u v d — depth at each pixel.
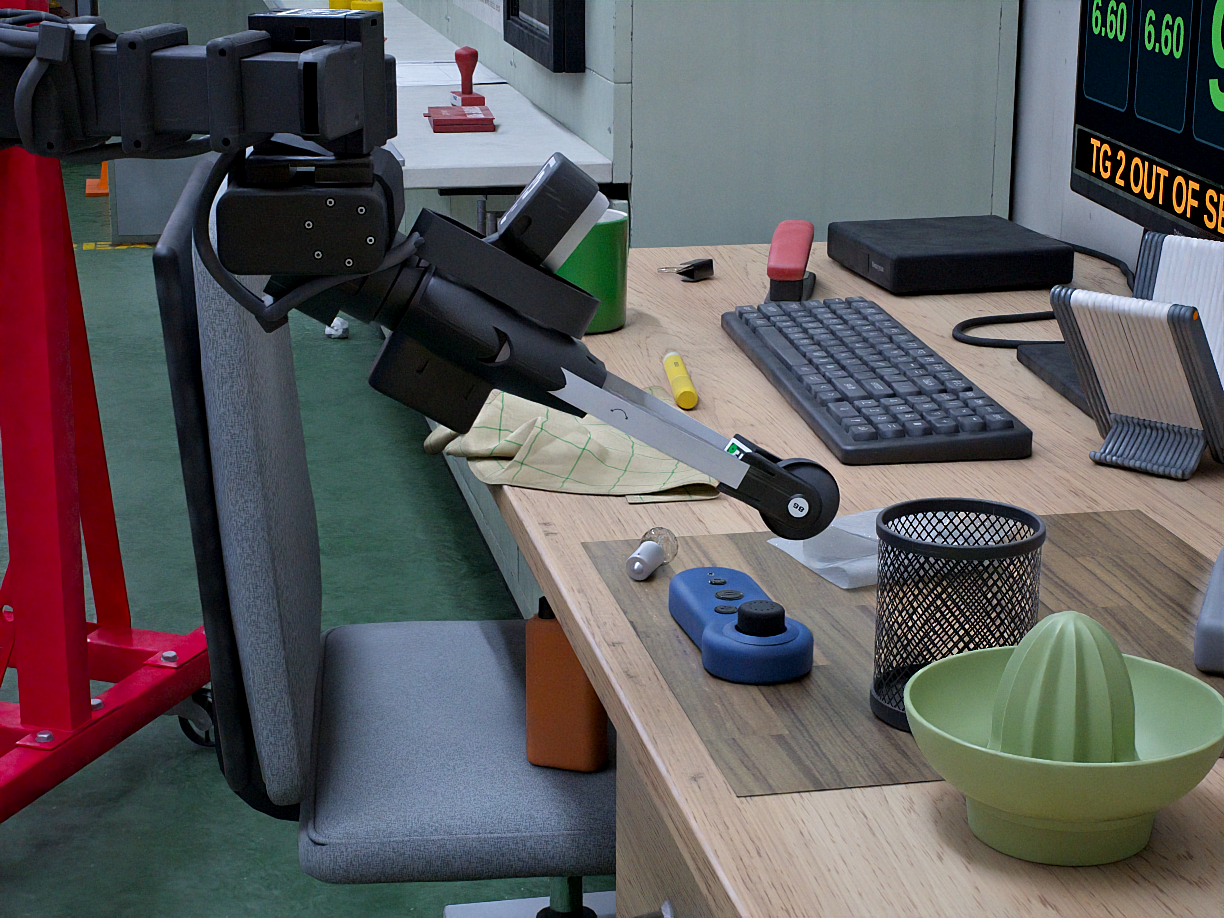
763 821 1.040
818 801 1.061
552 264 1.079
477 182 2.425
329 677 1.963
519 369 1.077
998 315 2.020
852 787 1.075
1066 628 0.999
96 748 2.724
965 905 0.962
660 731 1.140
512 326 1.078
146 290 5.716
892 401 1.673
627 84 2.429
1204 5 1.700
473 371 1.085
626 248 1.977
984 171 2.532
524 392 1.088
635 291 2.147
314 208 1.011
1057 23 2.415
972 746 0.969
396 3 4.268
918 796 1.067
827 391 1.712
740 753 1.112
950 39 2.484
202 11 6.139
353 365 4.973
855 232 2.217
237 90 0.974
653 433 1.091
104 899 2.571
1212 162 1.695
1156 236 1.623
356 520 3.914
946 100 2.502
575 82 2.633
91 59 0.984
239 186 1.016
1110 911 0.957
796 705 1.170
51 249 2.546
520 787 1.722
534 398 1.091
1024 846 0.999
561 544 1.423
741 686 1.195
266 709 1.646
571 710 1.727
